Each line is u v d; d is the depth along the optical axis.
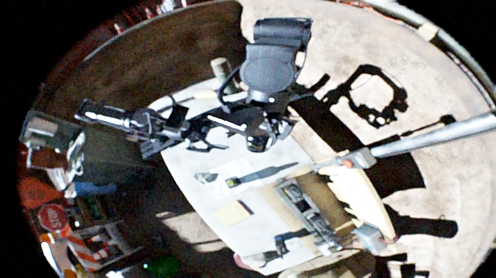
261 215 0.556
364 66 0.407
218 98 0.133
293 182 0.505
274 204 0.545
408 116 0.433
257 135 0.300
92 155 0.516
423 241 0.565
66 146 0.394
